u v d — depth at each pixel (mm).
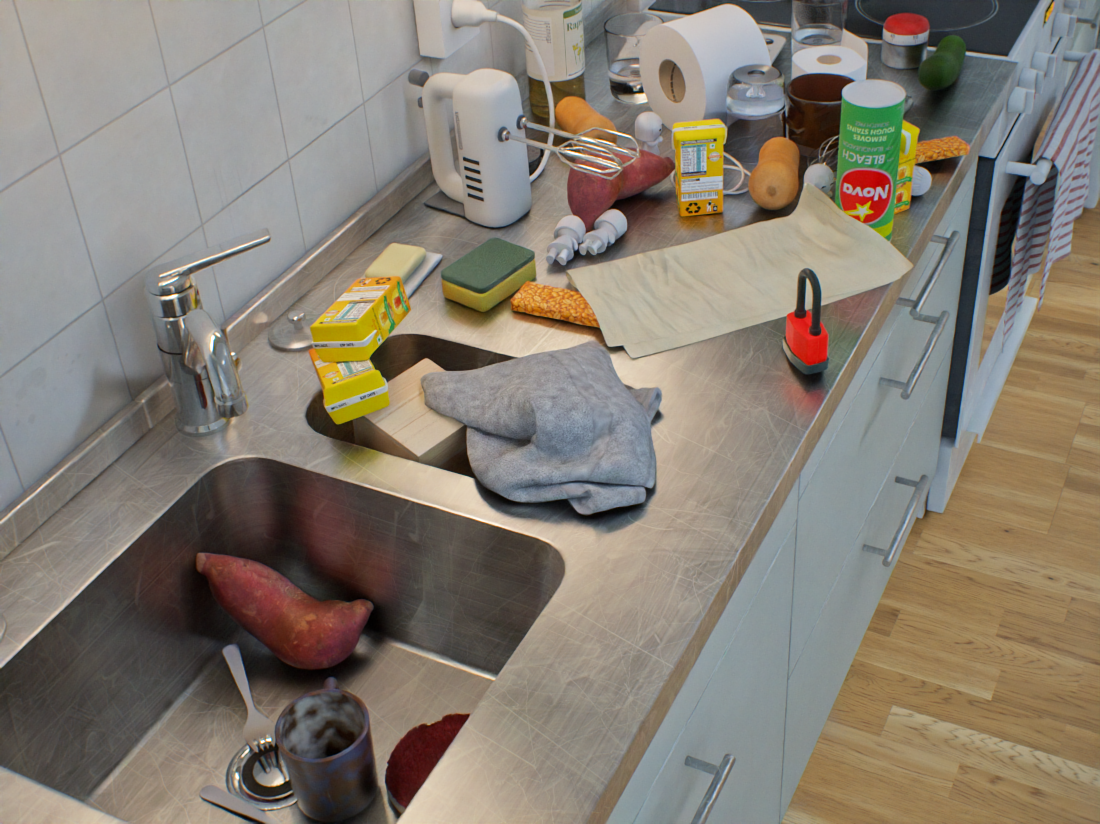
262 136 1488
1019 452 2706
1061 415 2788
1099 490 2607
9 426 1259
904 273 1549
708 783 1479
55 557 1270
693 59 1772
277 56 1479
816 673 1882
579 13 1852
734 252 1595
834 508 1737
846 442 1710
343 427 1494
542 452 1325
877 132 1514
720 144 1636
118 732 1311
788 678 1731
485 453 1346
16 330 1240
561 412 1305
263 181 1507
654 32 1823
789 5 2182
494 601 1326
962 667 2287
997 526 2546
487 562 1302
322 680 1389
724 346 1471
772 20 2139
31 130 1203
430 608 1374
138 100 1310
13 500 1285
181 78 1356
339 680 1388
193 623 1380
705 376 1431
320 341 1388
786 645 1669
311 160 1576
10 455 1269
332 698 1264
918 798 2091
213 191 1437
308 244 1608
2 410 1247
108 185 1301
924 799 2089
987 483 2640
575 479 1278
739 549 1227
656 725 1116
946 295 2120
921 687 2259
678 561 1219
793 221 1649
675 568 1213
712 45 1778
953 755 2149
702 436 1354
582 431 1308
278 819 1260
